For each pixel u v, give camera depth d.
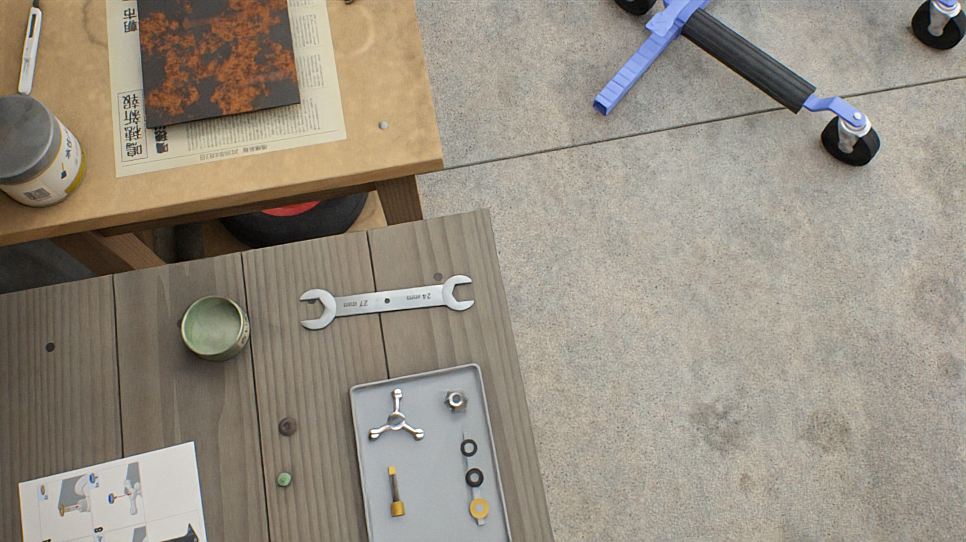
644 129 2.035
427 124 1.138
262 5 1.171
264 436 1.040
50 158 1.043
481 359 1.063
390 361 1.064
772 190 1.983
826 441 1.813
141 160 1.129
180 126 1.143
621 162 2.011
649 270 1.931
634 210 1.975
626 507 1.780
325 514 1.012
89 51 1.180
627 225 1.964
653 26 1.928
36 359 1.073
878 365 1.859
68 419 1.050
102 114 1.151
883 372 1.854
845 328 1.884
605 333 1.890
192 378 1.063
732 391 1.847
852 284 1.913
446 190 1.998
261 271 1.102
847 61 2.078
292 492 1.020
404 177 1.229
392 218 1.364
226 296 1.093
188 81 1.138
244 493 1.021
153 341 1.078
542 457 1.813
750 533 1.761
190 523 1.011
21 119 1.045
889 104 2.043
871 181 1.985
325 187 1.143
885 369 1.856
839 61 2.079
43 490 1.025
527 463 1.025
